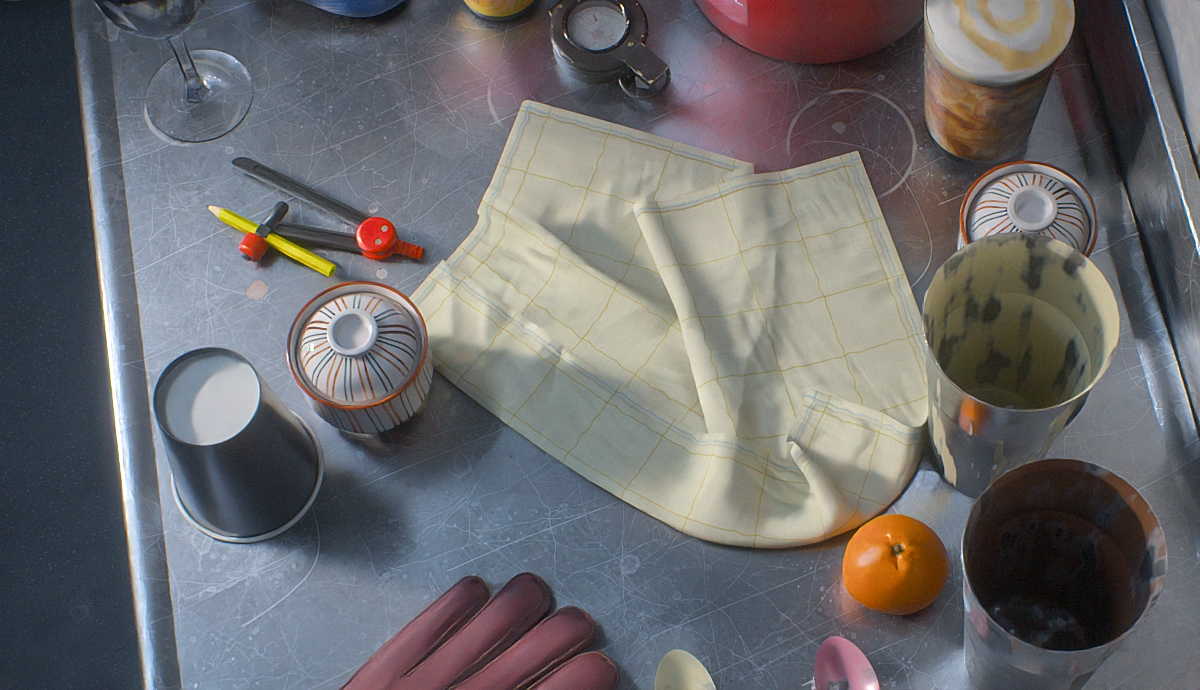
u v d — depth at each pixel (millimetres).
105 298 1435
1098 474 1210
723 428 1391
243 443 1290
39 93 2525
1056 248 1260
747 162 1471
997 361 1381
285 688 1343
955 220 1457
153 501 1386
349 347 1344
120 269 1443
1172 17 1354
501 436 1403
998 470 1326
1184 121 1369
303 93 1494
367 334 1347
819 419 1403
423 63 1502
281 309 1436
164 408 1295
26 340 2412
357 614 1360
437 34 1511
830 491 1362
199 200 1465
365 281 1375
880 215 1457
